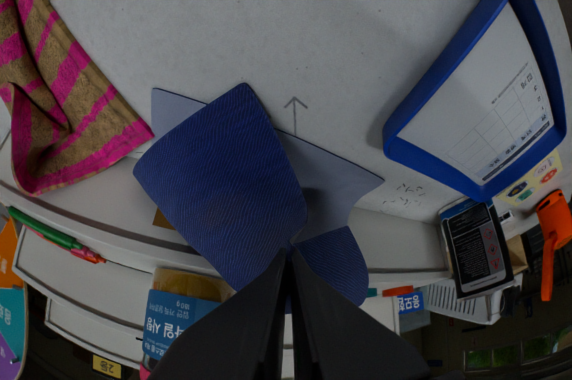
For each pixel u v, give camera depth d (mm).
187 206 111
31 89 52
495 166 127
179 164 110
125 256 132
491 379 1442
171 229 134
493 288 123
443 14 56
